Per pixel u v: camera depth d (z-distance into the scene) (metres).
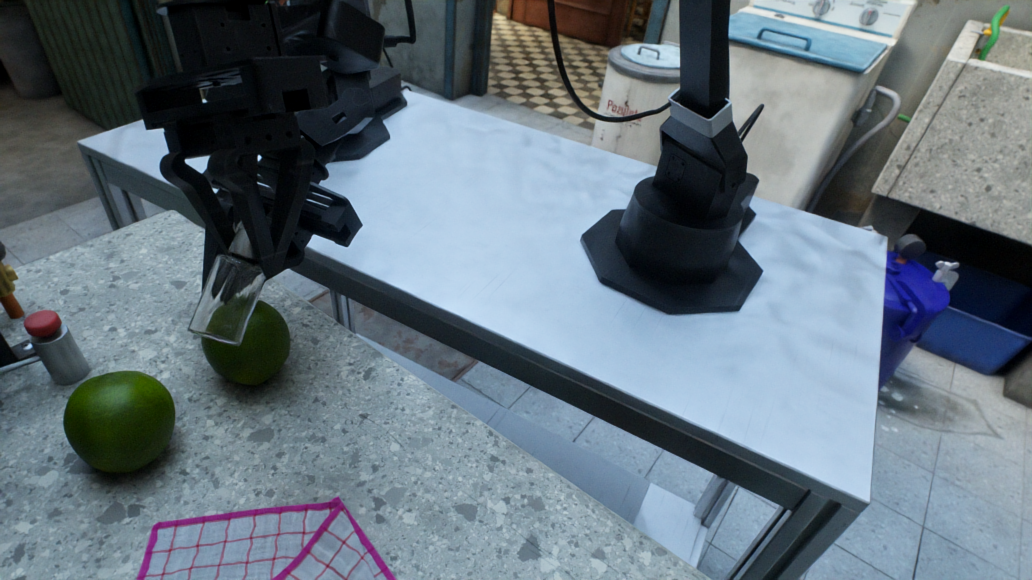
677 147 0.625
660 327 0.605
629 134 2.275
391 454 0.467
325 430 0.480
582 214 0.771
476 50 3.257
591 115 0.500
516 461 0.471
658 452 1.536
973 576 1.333
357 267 0.645
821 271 0.708
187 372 0.517
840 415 0.529
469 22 3.149
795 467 0.481
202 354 0.535
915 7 1.830
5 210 2.165
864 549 1.365
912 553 1.366
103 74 2.417
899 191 1.655
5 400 0.479
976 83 1.442
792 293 0.669
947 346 1.884
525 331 0.585
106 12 2.129
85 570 0.381
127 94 2.361
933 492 1.503
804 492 0.489
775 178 1.864
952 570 1.340
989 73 1.418
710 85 0.529
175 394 0.497
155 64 2.154
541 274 0.661
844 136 1.965
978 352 1.836
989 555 1.377
